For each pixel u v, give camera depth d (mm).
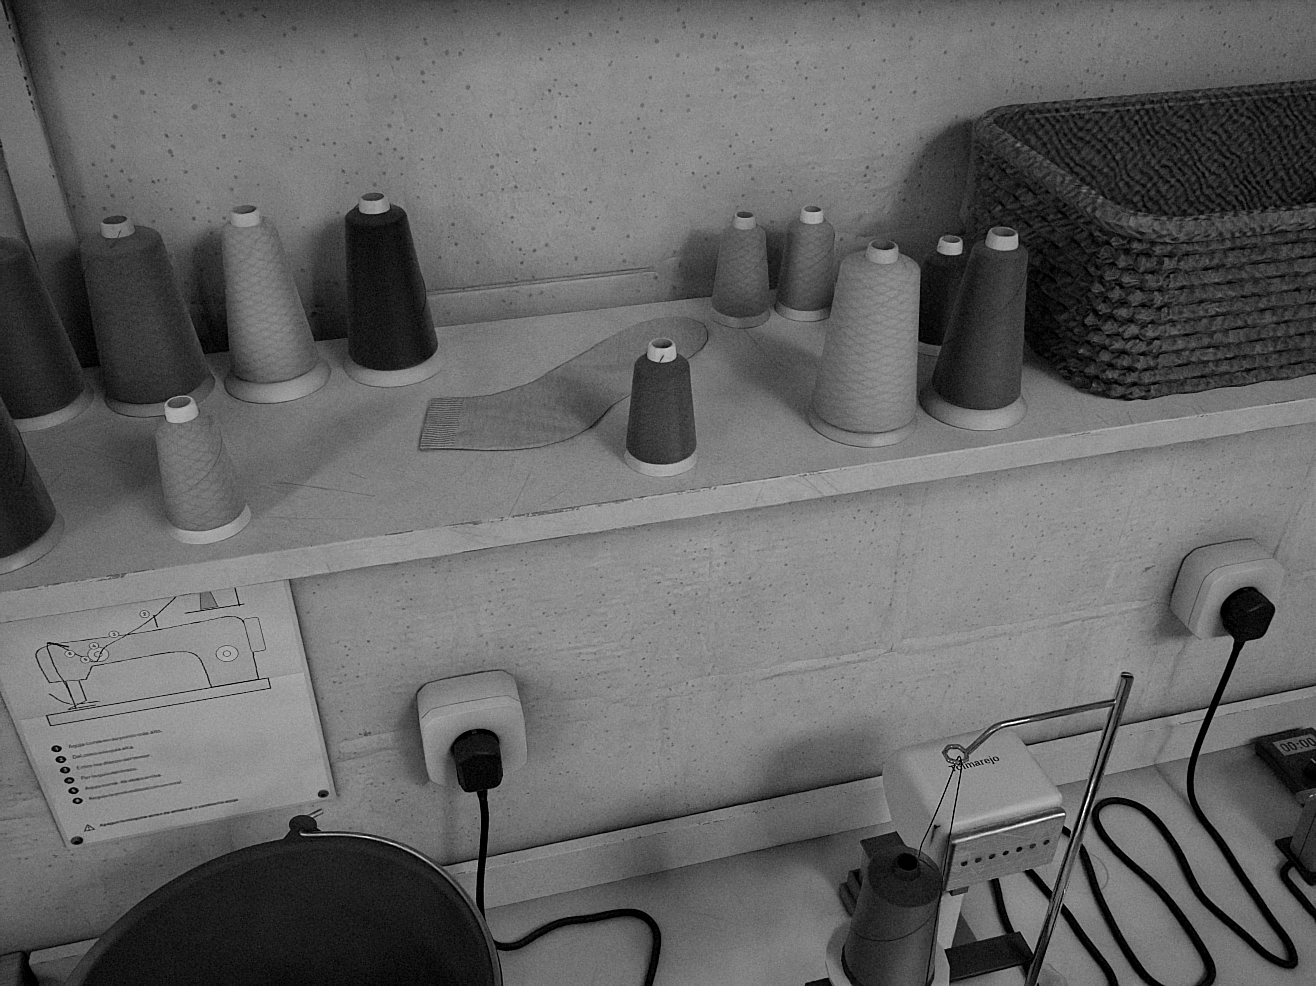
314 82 721
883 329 659
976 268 676
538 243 815
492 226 800
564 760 1104
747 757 1167
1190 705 1307
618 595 1009
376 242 706
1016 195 770
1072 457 718
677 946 1136
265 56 706
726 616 1055
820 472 675
